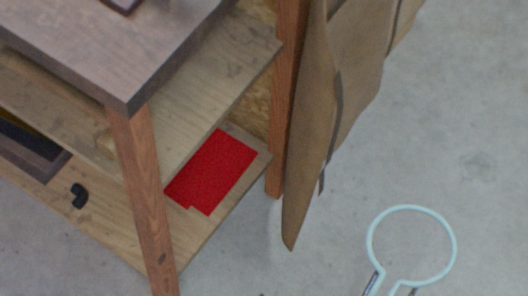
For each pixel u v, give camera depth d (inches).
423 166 74.36
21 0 40.23
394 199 73.07
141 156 43.14
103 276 70.72
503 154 74.66
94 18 39.67
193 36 39.59
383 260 70.69
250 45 53.99
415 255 70.81
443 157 74.69
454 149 75.00
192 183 65.94
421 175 73.99
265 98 64.45
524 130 75.64
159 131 51.46
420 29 80.62
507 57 79.01
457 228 71.76
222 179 66.10
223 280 70.30
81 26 39.49
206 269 70.76
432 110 76.77
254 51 53.78
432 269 70.24
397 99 77.36
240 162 66.72
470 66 78.68
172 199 65.51
